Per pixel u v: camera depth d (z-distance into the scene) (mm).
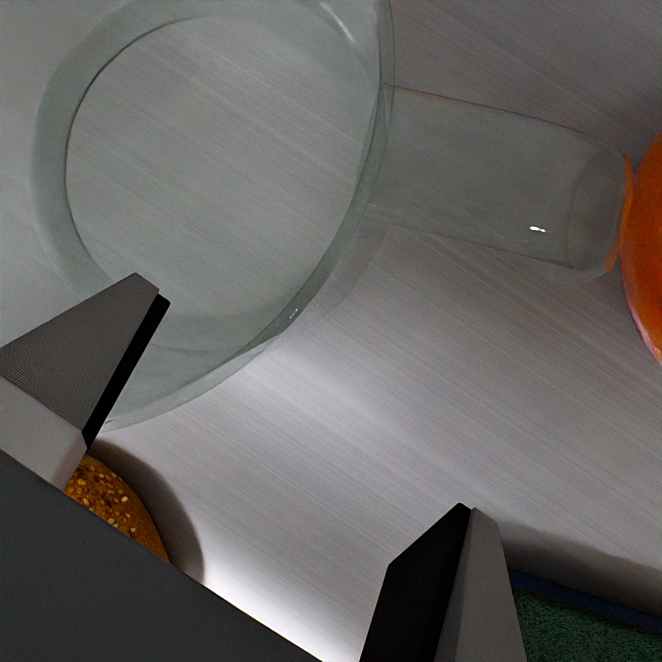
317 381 370
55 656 104
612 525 361
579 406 362
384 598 175
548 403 363
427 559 170
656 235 302
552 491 363
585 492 362
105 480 359
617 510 361
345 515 370
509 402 364
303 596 371
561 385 363
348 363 369
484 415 365
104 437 377
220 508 374
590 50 361
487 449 365
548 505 363
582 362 362
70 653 105
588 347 362
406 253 367
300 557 371
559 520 363
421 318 367
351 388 369
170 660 110
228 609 116
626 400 360
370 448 369
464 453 366
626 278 317
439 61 366
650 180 308
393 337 368
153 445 376
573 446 362
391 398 368
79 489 352
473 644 153
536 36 363
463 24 365
